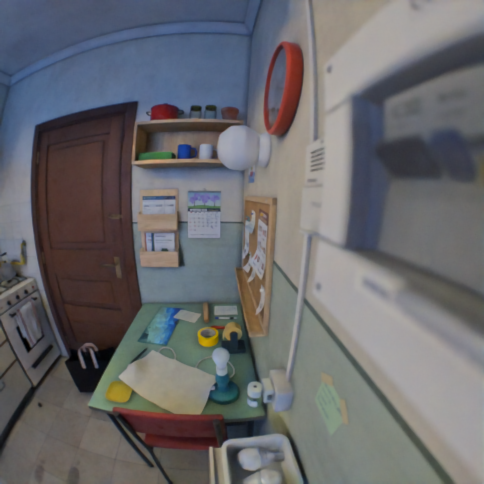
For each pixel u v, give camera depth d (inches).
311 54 10.46
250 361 35.04
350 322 4.35
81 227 46.28
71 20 18.07
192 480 26.27
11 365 25.45
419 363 2.31
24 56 18.69
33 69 26.38
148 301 54.51
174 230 49.19
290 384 15.96
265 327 24.80
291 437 14.61
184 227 51.83
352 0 5.23
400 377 2.62
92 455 23.58
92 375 43.38
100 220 47.14
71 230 45.72
